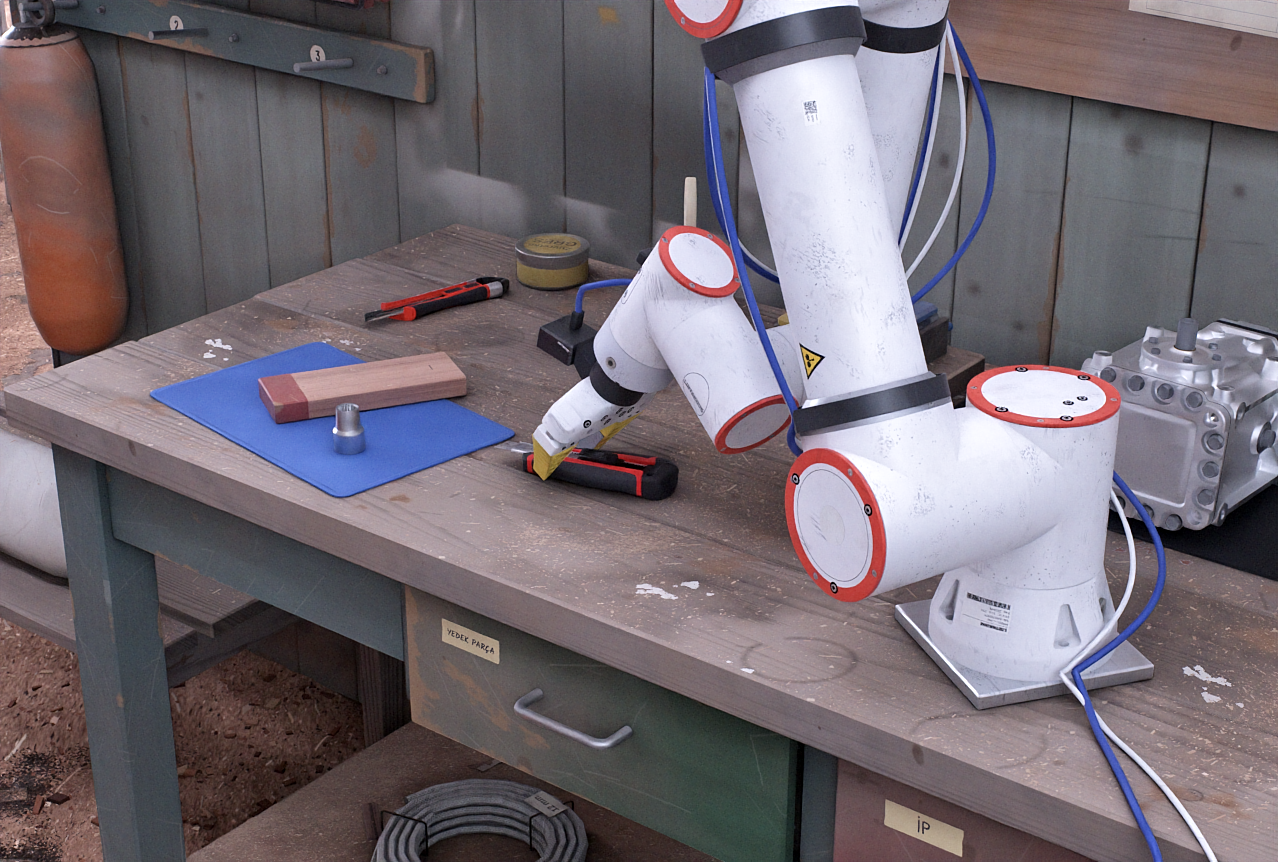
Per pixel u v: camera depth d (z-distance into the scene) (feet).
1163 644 5.559
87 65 9.909
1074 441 5.083
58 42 9.779
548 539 6.107
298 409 6.841
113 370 7.279
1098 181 7.029
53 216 9.980
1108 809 4.855
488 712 6.209
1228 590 5.834
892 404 4.887
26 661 10.859
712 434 5.727
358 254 9.436
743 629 5.624
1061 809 4.919
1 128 9.913
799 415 4.979
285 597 6.755
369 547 6.194
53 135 9.844
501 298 7.966
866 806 5.391
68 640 8.451
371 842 8.395
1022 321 7.395
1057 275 7.249
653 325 5.861
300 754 10.068
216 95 9.679
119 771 7.653
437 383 6.999
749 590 5.825
